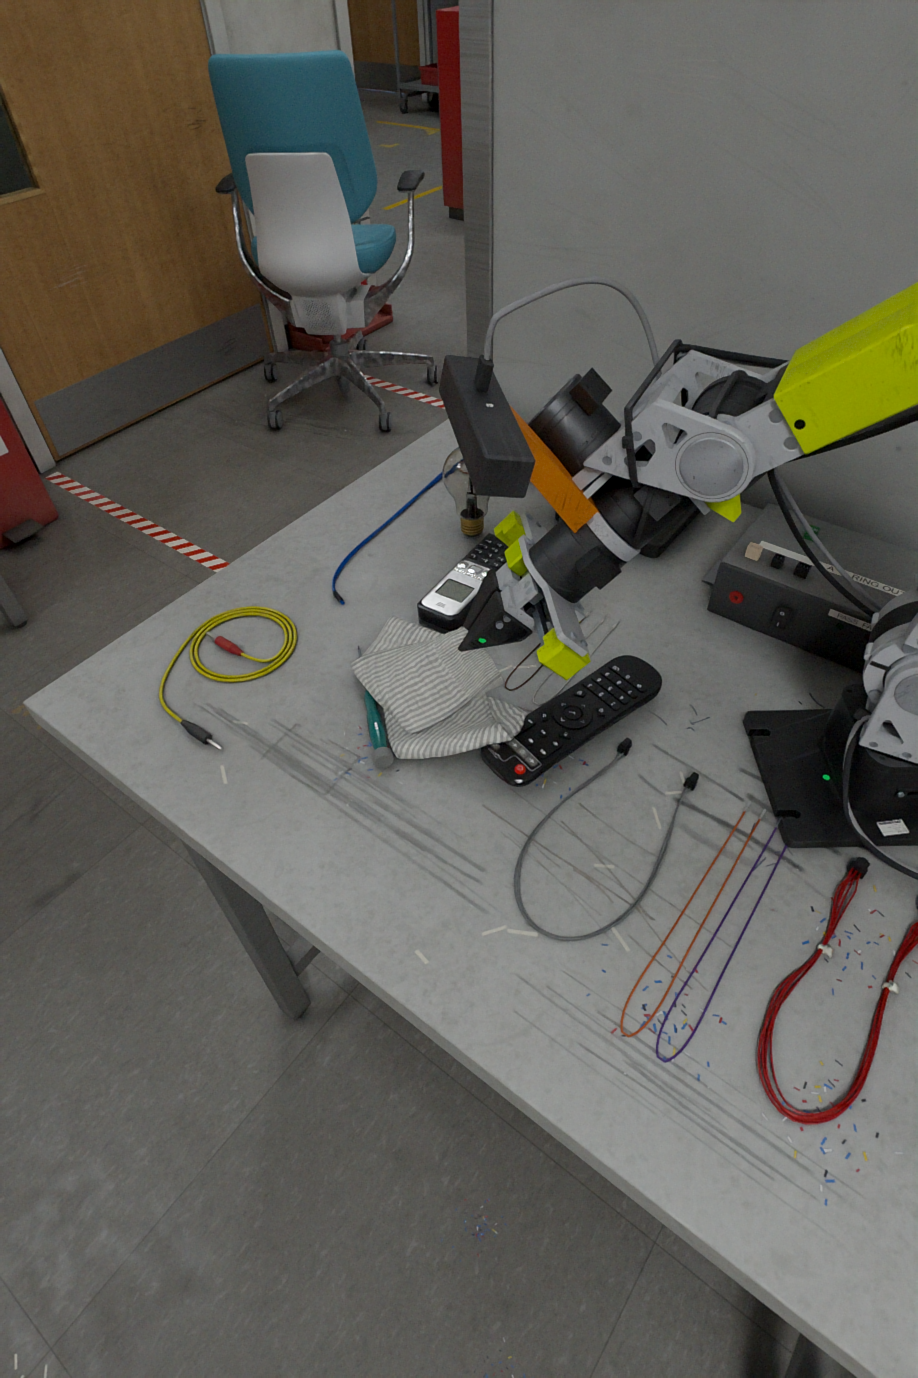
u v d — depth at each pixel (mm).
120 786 628
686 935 509
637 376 854
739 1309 1025
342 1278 1061
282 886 543
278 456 2602
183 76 2394
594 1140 428
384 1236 1093
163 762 623
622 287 456
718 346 778
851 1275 383
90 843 1562
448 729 619
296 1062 1259
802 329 720
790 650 691
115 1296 1053
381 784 602
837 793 571
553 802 585
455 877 544
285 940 1406
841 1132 427
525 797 589
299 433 2707
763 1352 994
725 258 723
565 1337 1010
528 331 905
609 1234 1087
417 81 6405
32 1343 1020
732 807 577
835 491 796
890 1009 472
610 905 525
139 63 2277
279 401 2668
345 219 2258
